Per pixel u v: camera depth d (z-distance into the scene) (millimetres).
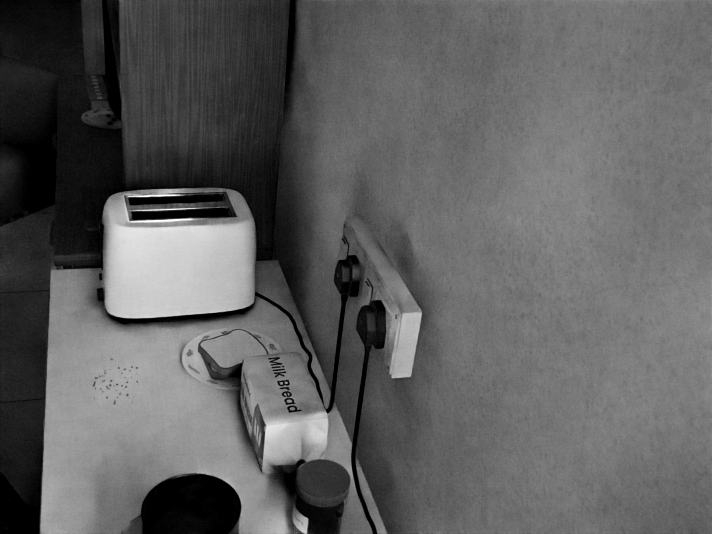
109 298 1490
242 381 1297
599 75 654
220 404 1350
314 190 1499
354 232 1192
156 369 1410
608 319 657
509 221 804
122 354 1435
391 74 1095
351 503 1196
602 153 654
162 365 1420
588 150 672
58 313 1519
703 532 567
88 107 2377
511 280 806
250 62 1591
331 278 1418
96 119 2297
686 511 582
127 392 1352
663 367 597
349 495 1209
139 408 1322
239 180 1706
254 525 1144
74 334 1470
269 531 1138
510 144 795
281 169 1750
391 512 1176
